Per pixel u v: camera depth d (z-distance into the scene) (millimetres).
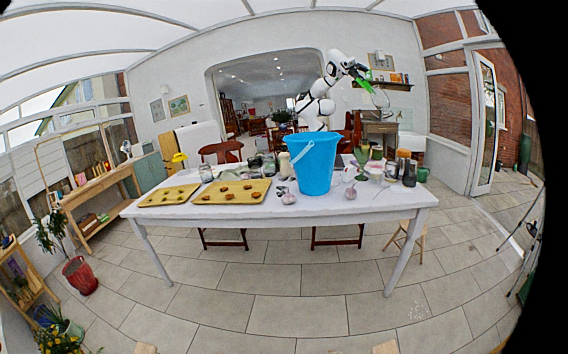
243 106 12460
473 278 498
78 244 2049
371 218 655
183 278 1378
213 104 3150
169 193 1124
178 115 3209
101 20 872
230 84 7055
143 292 1255
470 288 465
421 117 2037
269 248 1557
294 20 1981
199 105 3029
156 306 1122
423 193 560
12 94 709
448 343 312
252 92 11143
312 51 2334
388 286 798
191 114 3164
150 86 3057
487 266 451
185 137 1745
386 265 1042
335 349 663
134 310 1081
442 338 369
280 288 1152
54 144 1722
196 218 822
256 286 1209
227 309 1065
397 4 944
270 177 1051
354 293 947
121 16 1006
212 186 1077
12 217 1502
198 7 1479
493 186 1050
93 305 1086
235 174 1178
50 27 436
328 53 785
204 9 1582
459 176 1324
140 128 3551
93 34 1030
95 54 1466
